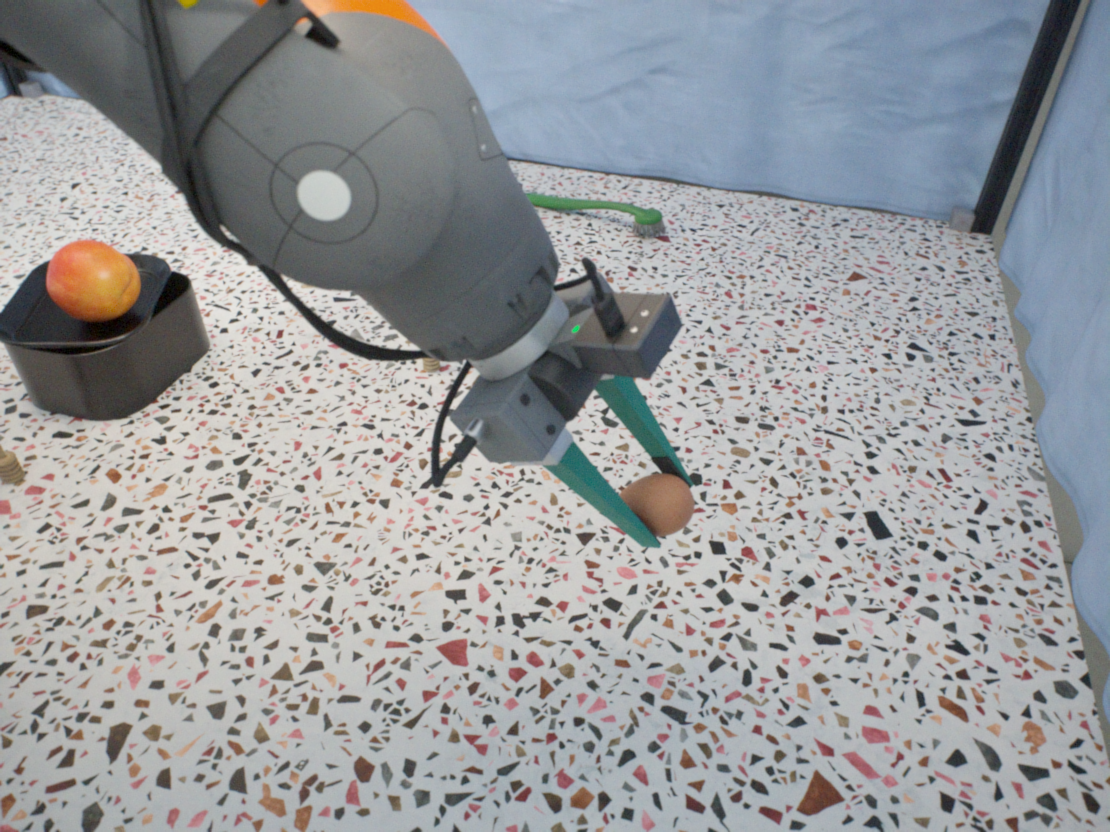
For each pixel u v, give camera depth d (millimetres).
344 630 634
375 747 558
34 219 1209
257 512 735
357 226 338
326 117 315
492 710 582
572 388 438
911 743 566
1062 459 777
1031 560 703
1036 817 527
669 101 1297
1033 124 1109
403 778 541
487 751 557
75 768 543
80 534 710
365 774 543
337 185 326
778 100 1243
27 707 578
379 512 737
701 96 1270
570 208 1233
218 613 645
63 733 563
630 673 608
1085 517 731
